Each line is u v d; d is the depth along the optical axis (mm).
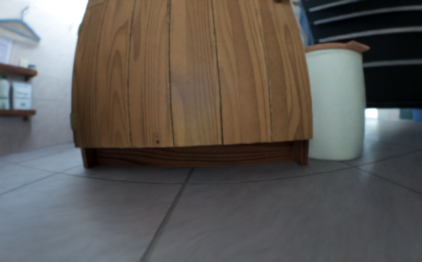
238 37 258
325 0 550
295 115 264
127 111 282
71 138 930
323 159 305
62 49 769
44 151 548
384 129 652
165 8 259
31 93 580
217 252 100
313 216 128
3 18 251
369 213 100
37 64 589
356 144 266
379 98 486
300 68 255
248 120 270
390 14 321
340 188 170
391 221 74
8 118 435
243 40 258
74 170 304
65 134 873
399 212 79
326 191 172
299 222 124
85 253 80
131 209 166
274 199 179
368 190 142
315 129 315
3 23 259
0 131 384
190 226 138
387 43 391
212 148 338
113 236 111
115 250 93
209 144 277
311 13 637
